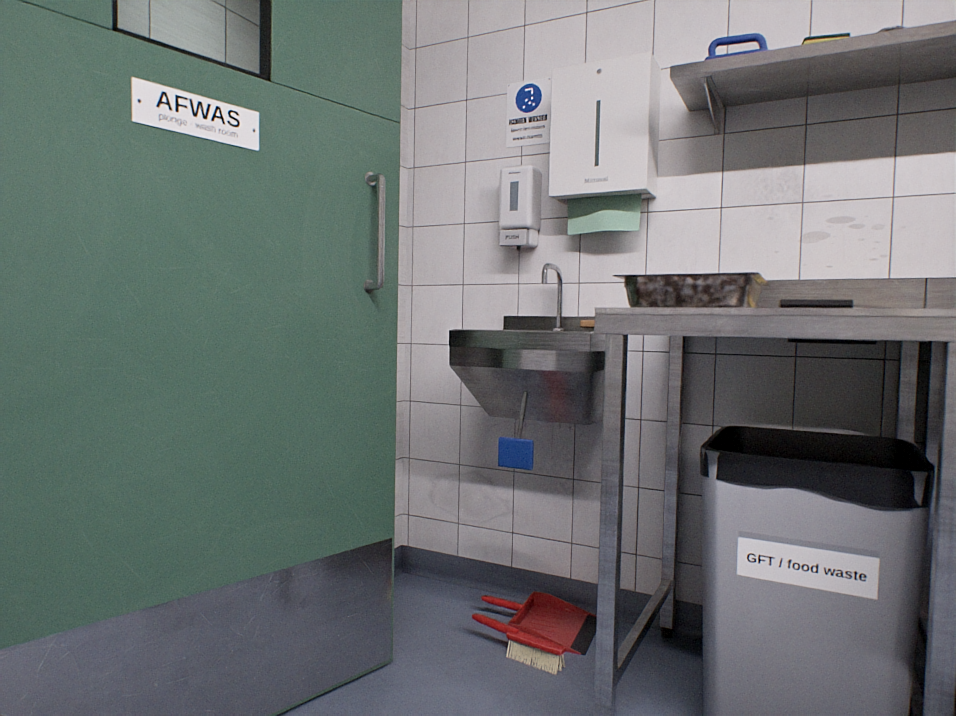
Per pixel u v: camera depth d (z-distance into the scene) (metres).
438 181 2.206
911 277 1.608
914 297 1.594
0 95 1.011
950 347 1.012
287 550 1.425
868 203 1.643
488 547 2.167
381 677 1.608
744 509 1.298
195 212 1.242
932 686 1.037
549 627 1.890
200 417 1.268
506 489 2.129
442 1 2.176
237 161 1.298
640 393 1.920
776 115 1.732
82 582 1.129
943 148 1.570
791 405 1.739
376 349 1.579
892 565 1.189
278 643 1.418
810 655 1.261
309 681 1.482
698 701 1.532
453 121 2.172
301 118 1.399
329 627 1.515
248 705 1.372
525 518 2.102
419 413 2.272
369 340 1.562
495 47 2.094
